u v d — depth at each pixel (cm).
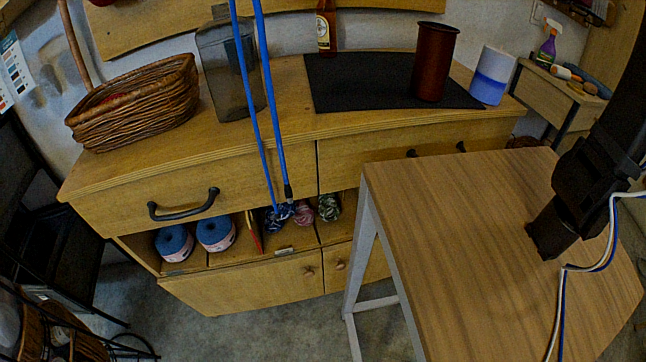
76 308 64.0
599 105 55.9
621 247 19.8
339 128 36.5
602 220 13.4
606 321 14.0
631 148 9.0
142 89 30.7
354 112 39.1
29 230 62.9
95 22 35.9
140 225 41.8
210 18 47.4
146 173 32.9
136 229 42.3
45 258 69.8
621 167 10.3
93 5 32.5
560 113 64.3
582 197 14.5
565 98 59.9
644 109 6.9
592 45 65.5
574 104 56.2
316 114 39.0
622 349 48.1
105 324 85.8
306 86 46.8
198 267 62.1
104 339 52.8
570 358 13.3
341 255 70.1
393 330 89.3
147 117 34.3
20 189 43.6
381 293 100.7
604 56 60.4
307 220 67.3
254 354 84.5
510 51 72.7
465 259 23.3
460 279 21.9
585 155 14.9
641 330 46.7
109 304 93.5
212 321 93.3
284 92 45.3
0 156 34.2
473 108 40.4
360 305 85.2
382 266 85.6
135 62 50.5
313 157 40.8
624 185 11.0
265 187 43.2
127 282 103.2
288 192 32.4
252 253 65.0
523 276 21.0
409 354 81.9
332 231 69.0
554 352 14.5
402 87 45.1
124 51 45.0
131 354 78.3
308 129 36.1
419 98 40.4
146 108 33.0
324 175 44.6
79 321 51.5
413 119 38.4
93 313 68.5
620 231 100.5
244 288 72.5
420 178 31.6
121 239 46.6
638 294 13.8
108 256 105.1
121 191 34.8
